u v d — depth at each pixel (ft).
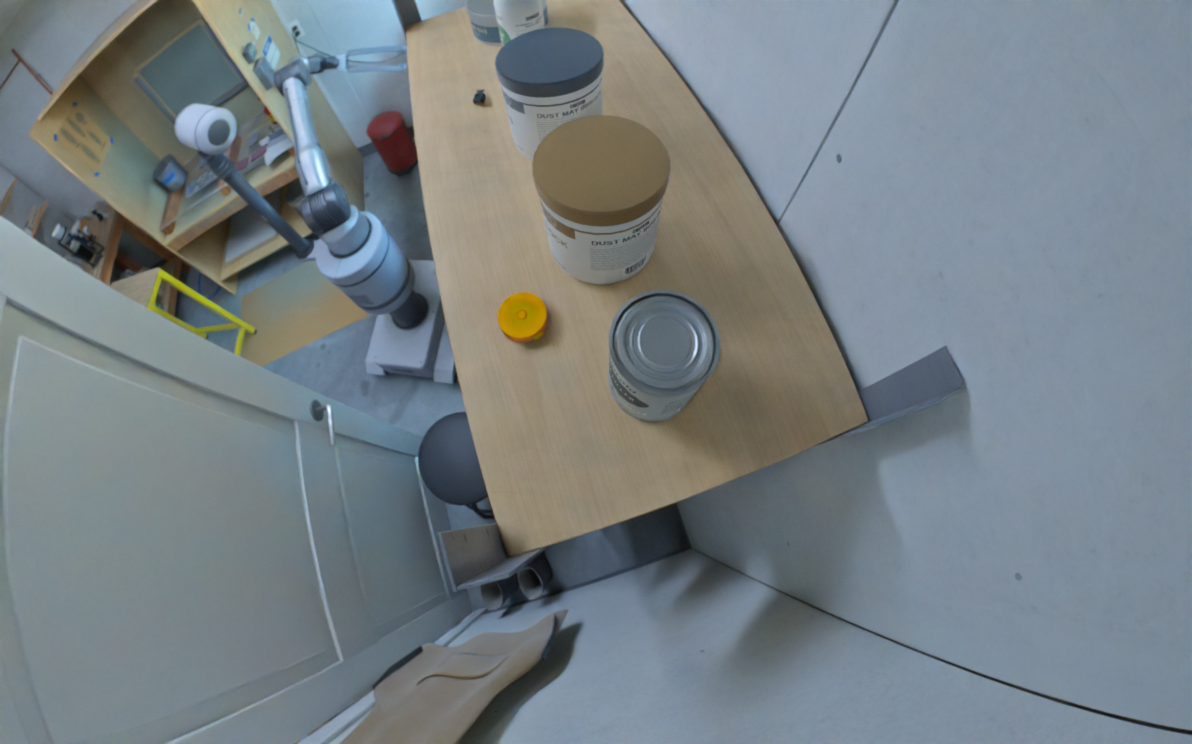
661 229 1.525
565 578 6.230
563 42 1.282
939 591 1.142
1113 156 0.339
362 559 3.687
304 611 2.574
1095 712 0.439
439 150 1.649
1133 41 0.182
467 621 5.273
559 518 1.266
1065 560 0.621
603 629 3.447
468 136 1.667
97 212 4.838
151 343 1.747
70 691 0.572
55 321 1.007
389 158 7.767
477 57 1.836
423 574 4.912
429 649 3.460
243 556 2.166
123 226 5.566
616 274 1.397
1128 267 0.386
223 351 2.467
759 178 1.598
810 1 0.884
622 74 1.772
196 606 1.607
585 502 1.279
